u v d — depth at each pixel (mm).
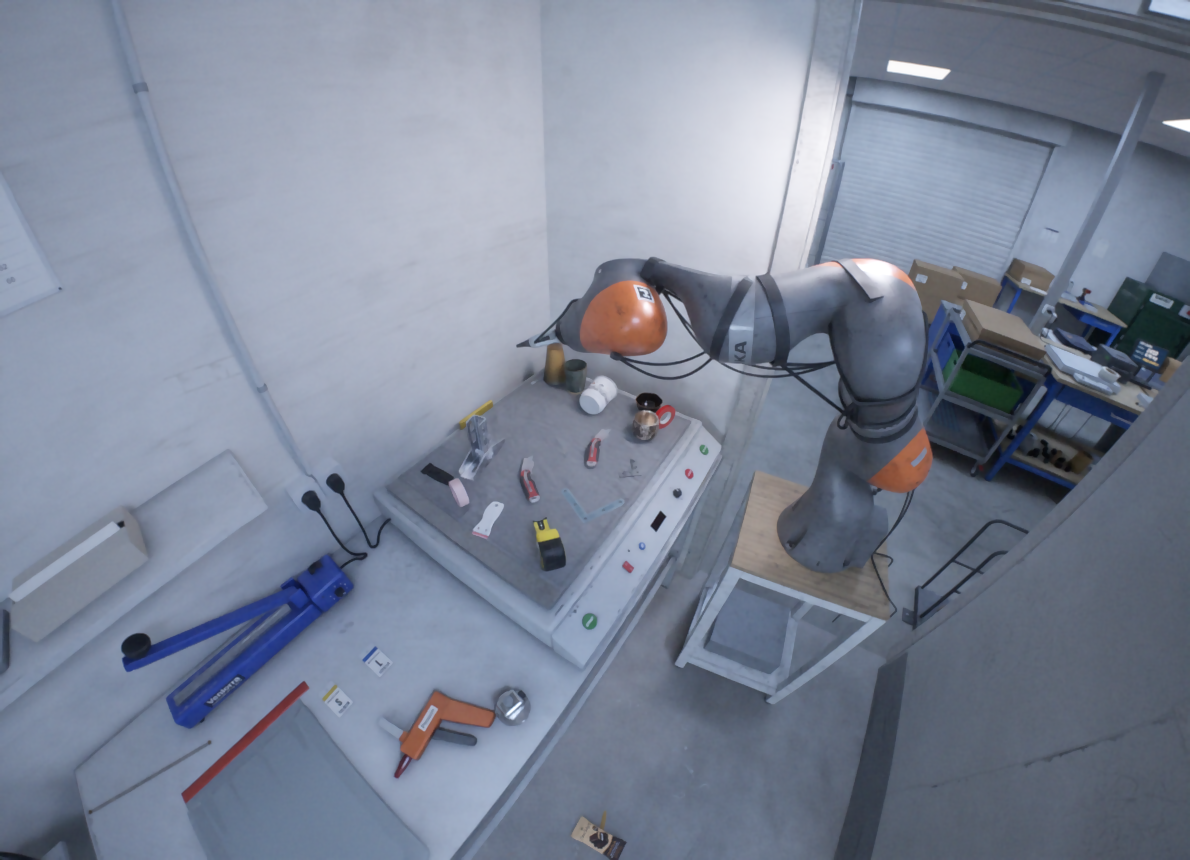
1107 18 319
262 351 691
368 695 712
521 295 1305
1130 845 256
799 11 600
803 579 925
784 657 1378
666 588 1797
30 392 373
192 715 584
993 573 1013
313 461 874
